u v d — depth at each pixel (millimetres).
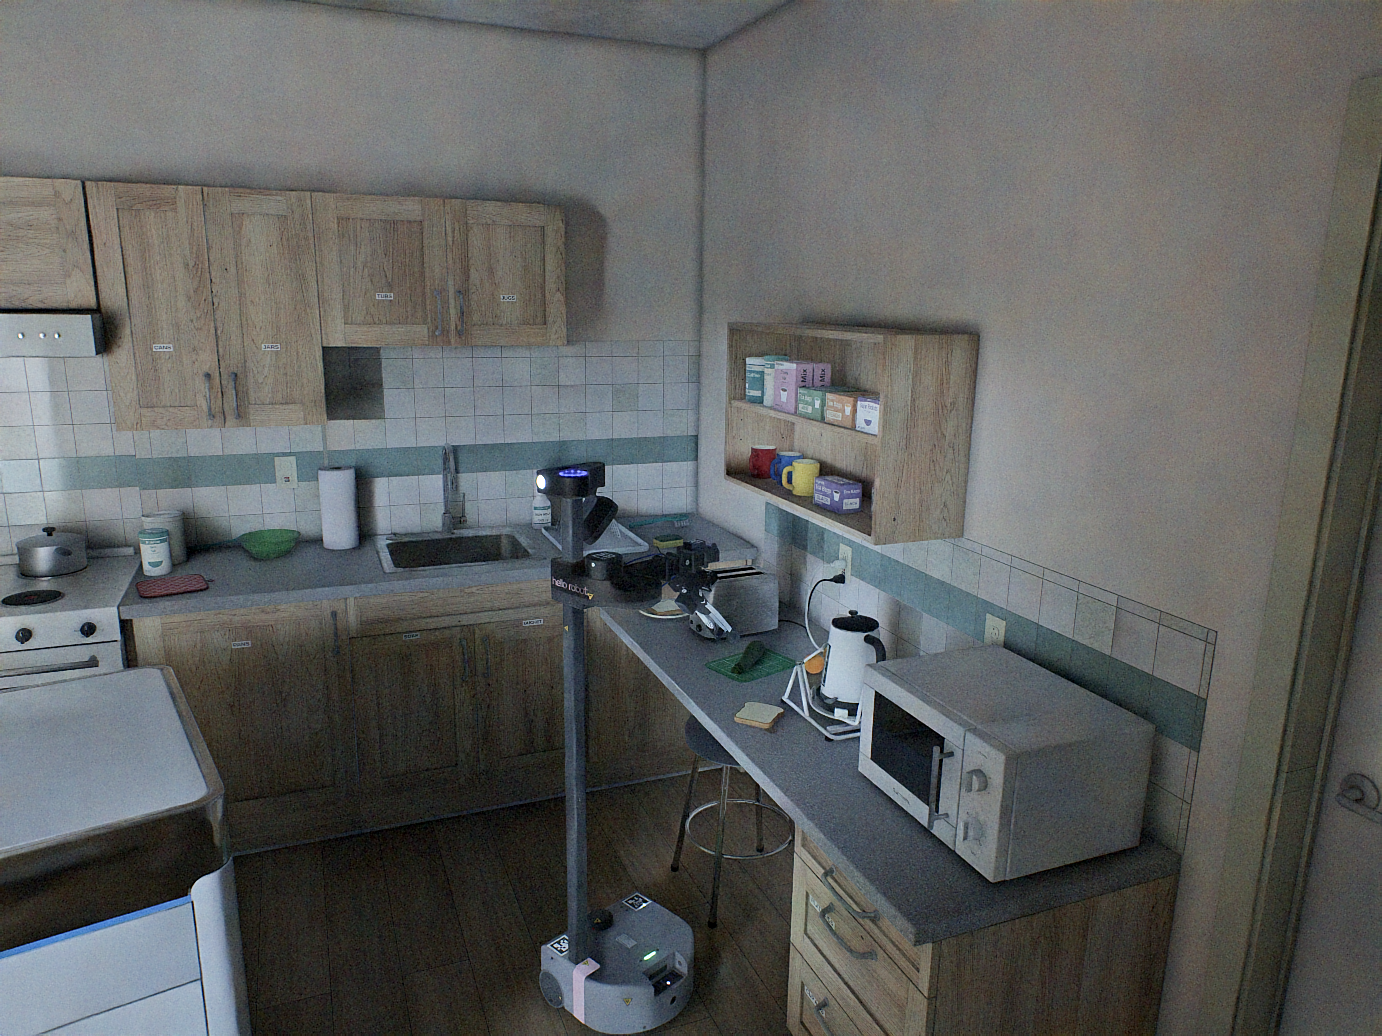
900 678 2037
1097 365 1991
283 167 3217
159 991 1562
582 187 3602
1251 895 1735
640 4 3090
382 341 3144
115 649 2770
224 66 3092
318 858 3144
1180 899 1896
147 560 3040
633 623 3143
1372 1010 1656
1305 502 1587
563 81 3493
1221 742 1783
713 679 2699
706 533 3715
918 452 2328
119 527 3269
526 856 3175
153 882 1523
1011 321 2218
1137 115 1852
